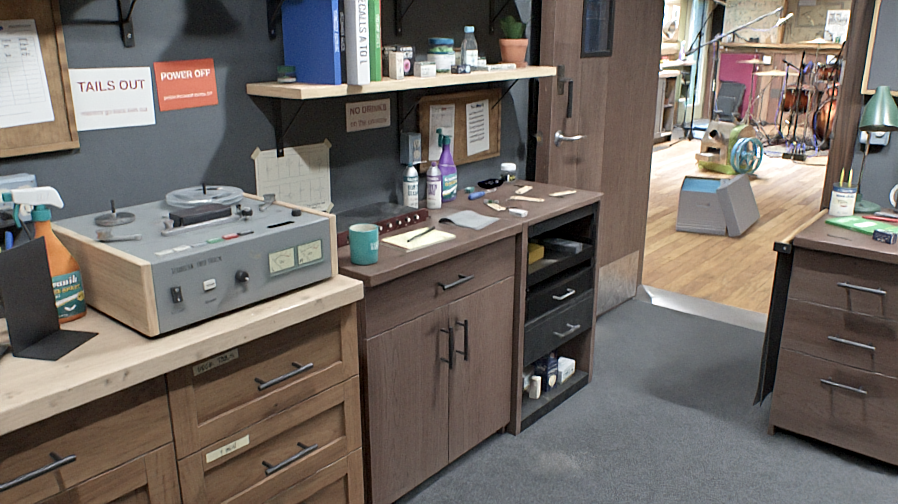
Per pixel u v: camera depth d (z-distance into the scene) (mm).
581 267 2831
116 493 1301
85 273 1453
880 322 2274
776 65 10407
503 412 2559
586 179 3274
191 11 1861
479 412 2439
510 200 2643
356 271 1903
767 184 6692
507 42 2693
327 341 1645
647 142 3643
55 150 1655
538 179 3080
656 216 5579
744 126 7027
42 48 1596
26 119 1599
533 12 3009
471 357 2338
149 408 1320
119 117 1770
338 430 1730
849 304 2321
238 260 1443
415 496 2279
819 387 2442
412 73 2299
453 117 2725
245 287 1469
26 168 1631
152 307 1318
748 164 6980
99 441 1256
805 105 8826
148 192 1867
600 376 3055
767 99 10594
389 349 2019
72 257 1416
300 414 1614
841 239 2325
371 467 2059
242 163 2069
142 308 1320
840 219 2513
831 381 2412
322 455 1693
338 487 1769
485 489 2314
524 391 2828
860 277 2282
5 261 1243
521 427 2629
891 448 2336
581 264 2878
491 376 2453
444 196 2618
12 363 1251
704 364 3161
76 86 1679
